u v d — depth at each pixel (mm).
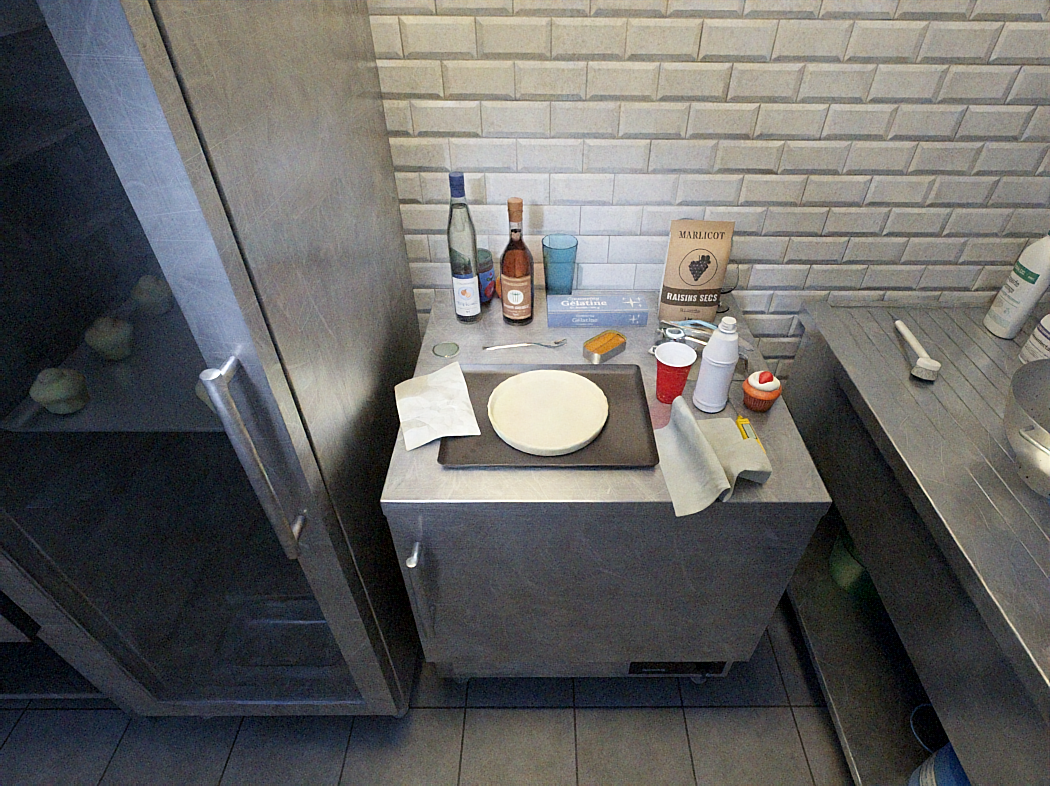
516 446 1079
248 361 705
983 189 1376
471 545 1087
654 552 1106
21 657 1514
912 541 1130
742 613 1255
